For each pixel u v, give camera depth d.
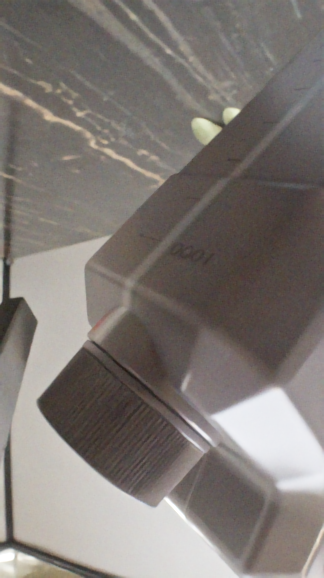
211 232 0.082
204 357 0.069
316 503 0.092
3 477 1.299
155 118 0.586
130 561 1.024
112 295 0.092
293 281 0.069
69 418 0.079
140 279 0.085
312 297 0.068
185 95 0.532
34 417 1.266
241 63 0.469
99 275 0.097
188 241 0.085
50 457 1.214
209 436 0.082
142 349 0.080
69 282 1.233
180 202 0.097
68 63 0.460
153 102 0.546
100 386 0.080
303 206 0.073
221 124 0.606
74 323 1.206
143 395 0.078
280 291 0.069
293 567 0.094
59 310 1.245
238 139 0.105
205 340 0.068
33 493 1.242
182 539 0.950
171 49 0.444
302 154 0.085
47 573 3.596
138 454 0.077
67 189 0.830
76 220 1.023
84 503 1.126
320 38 0.121
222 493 0.106
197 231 0.085
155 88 0.515
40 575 3.558
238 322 0.067
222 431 0.077
